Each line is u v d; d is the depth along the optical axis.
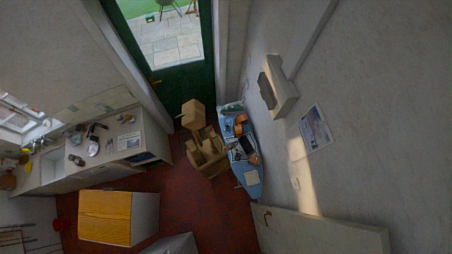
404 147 0.307
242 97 1.717
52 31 0.497
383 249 0.302
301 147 0.831
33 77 0.667
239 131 1.461
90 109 1.285
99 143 1.436
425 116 0.233
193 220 2.211
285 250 1.104
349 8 0.297
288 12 0.545
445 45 0.132
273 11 0.638
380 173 0.402
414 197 0.298
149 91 1.536
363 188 0.483
